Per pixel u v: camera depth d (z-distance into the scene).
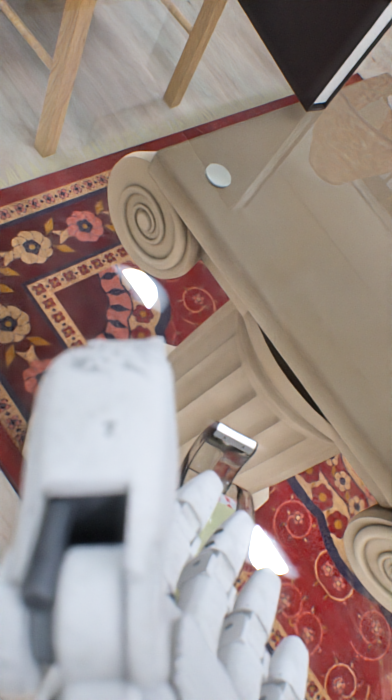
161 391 0.080
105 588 0.061
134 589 0.060
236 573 0.187
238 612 0.185
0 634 0.059
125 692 0.061
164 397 0.080
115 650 0.059
